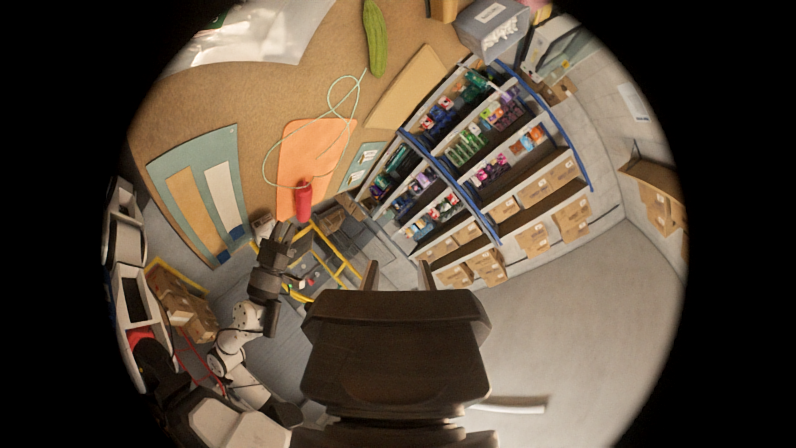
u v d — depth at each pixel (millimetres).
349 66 173
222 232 255
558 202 1043
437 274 2300
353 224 3253
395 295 91
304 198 408
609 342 390
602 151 575
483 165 1218
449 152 1503
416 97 386
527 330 1269
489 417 795
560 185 901
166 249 419
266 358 1664
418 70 261
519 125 1072
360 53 153
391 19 92
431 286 114
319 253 2482
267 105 143
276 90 131
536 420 475
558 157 783
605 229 916
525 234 1378
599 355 415
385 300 87
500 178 1527
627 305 365
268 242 331
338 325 75
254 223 350
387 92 300
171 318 368
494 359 1322
